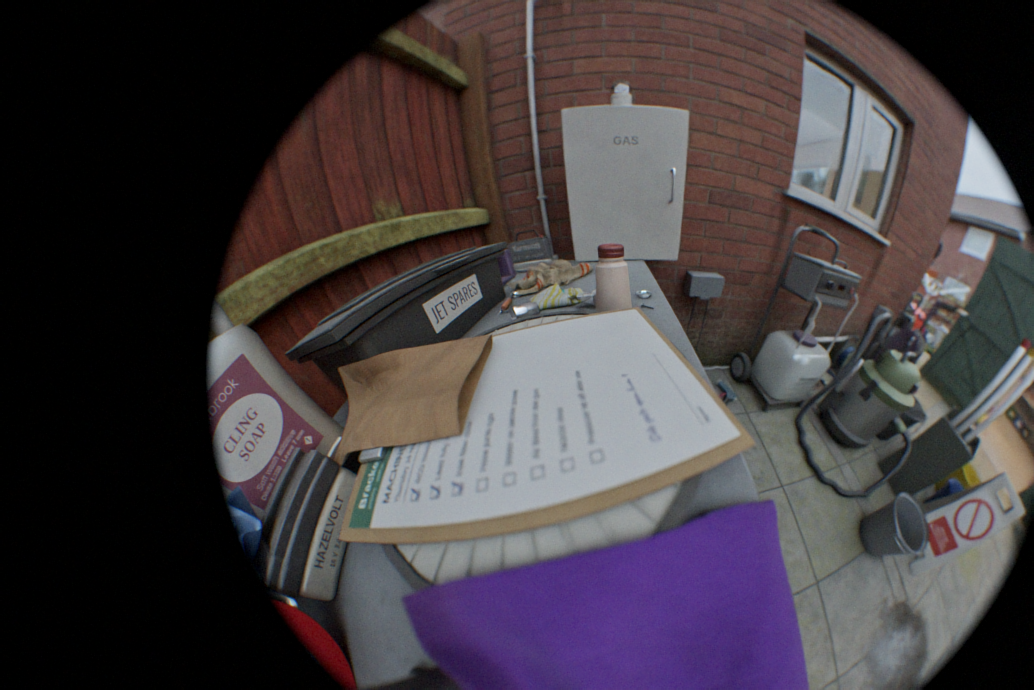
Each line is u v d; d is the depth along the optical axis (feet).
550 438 0.386
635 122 1.146
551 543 0.261
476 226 1.949
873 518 1.501
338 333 0.250
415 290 0.539
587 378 0.521
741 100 1.140
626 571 0.222
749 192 2.064
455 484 0.292
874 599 0.842
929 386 3.822
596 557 0.232
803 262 2.180
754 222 2.374
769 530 0.297
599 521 0.288
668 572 0.230
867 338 1.858
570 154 1.326
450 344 0.556
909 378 1.547
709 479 0.410
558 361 0.576
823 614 1.013
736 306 3.434
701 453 0.367
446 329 0.777
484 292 1.062
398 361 0.480
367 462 0.277
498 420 0.413
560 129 1.450
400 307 0.483
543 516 0.278
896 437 2.635
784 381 2.932
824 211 2.073
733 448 0.372
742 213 2.294
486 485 0.302
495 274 1.153
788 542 1.816
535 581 0.200
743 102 1.156
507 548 0.244
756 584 0.208
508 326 0.811
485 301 1.085
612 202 1.717
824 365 2.619
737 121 1.369
